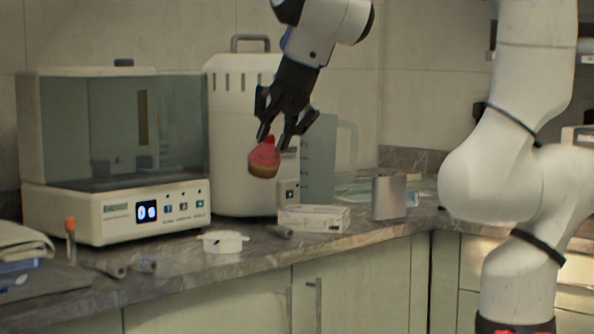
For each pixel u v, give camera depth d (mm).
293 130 1676
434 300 2082
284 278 1682
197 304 1517
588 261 1828
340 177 2572
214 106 1840
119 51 1985
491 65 2525
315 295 1721
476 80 2563
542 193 1244
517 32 1184
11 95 1795
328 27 1529
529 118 1205
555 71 1192
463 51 2571
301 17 1503
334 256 1789
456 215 1252
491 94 1242
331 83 2576
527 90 1197
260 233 1772
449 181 1231
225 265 1514
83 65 1918
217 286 1548
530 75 1191
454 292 2044
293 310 1718
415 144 2734
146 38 2038
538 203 1250
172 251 1602
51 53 1851
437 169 2679
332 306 1811
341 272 1815
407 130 2742
